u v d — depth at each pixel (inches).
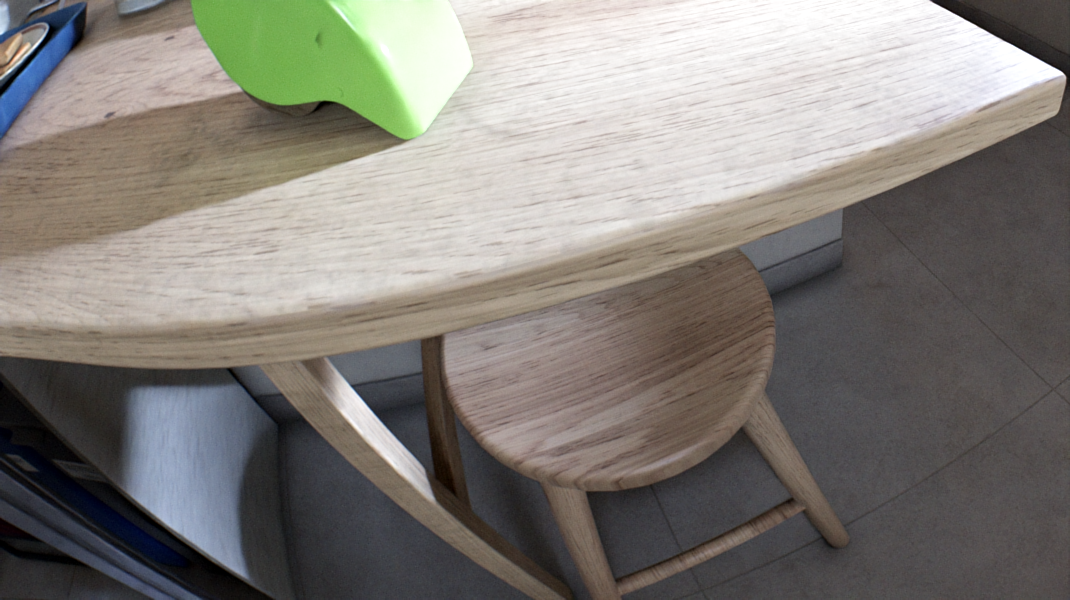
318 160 6.06
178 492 6.89
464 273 4.92
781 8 11.43
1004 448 26.85
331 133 6.64
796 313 36.61
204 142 5.78
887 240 43.41
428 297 4.68
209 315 3.34
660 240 5.97
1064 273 39.53
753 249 35.90
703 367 15.45
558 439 12.51
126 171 4.53
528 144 7.00
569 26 10.36
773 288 37.94
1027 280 39.13
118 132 5.19
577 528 13.19
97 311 2.26
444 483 13.38
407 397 25.36
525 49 9.43
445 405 16.70
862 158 7.22
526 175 6.43
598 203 6.11
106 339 2.18
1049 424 28.04
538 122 7.48
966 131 8.15
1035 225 44.61
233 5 5.54
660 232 5.94
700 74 8.94
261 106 6.61
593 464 11.97
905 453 26.96
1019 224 44.80
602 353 15.58
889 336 34.90
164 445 8.15
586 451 12.31
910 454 26.89
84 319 2.00
